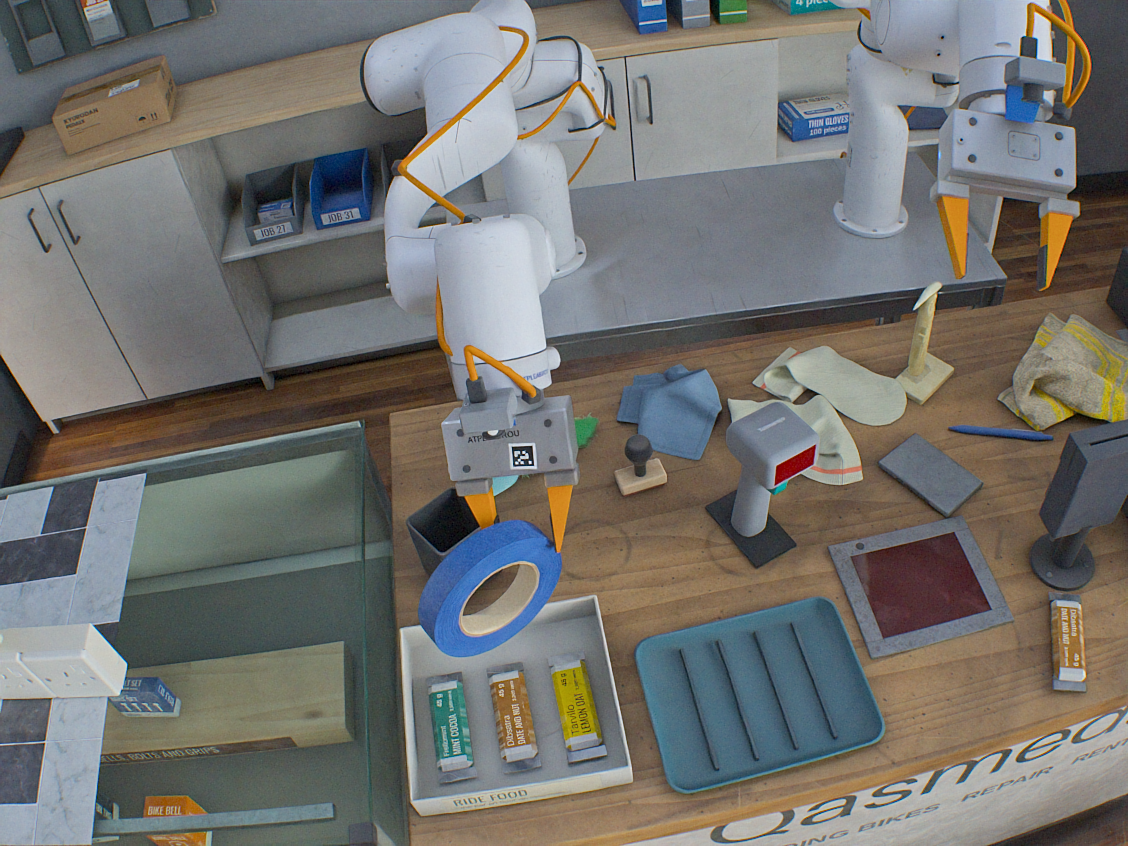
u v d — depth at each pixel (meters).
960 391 1.150
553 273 0.778
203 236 2.307
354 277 2.880
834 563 0.990
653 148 2.338
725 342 2.666
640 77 2.189
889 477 1.067
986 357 1.188
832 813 1.121
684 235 1.477
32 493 1.129
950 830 1.334
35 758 0.845
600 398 1.212
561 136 1.264
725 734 0.863
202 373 2.629
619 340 1.356
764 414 0.903
